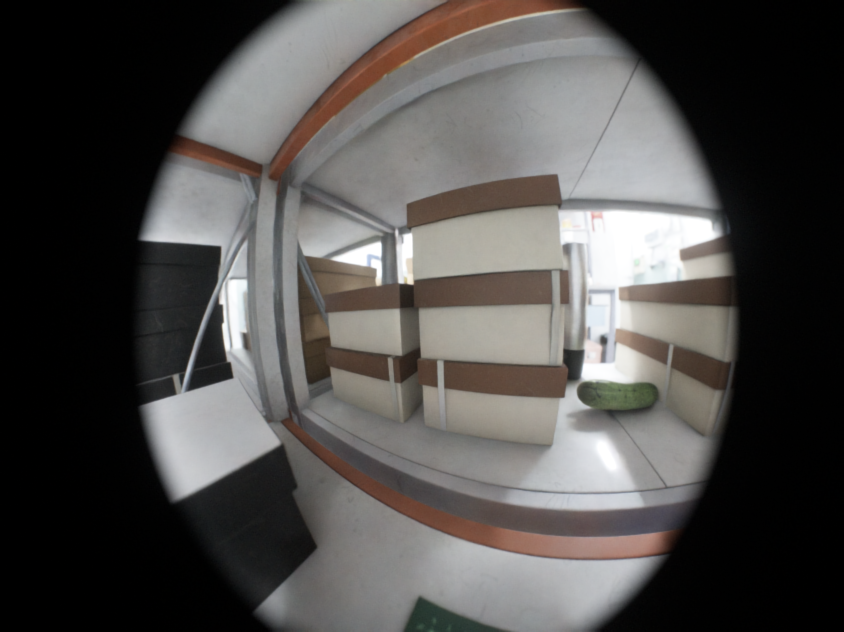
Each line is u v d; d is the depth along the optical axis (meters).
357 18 0.071
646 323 0.238
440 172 0.329
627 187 0.261
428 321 0.246
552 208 0.162
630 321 0.294
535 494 0.133
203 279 0.178
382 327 0.281
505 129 0.213
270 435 0.085
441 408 0.244
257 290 0.218
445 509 0.162
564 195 0.367
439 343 0.243
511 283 0.194
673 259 1.125
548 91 0.138
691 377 0.123
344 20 0.069
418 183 0.364
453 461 0.192
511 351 0.204
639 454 0.124
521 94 0.152
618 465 0.126
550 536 0.093
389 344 0.278
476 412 0.227
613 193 0.301
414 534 0.112
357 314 0.302
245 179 0.197
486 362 0.218
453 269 0.216
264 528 0.060
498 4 0.057
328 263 0.444
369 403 0.298
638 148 0.159
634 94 0.091
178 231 0.218
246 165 0.175
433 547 0.102
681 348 0.145
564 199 0.385
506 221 0.185
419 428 0.258
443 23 0.075
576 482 0.130
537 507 0.121
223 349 0.213
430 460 0.196
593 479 0.125
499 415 0.214
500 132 0.221
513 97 0.158
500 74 0.131
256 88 0.091
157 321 0.107
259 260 0.217
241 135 0.132
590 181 0.288
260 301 0.223
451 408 0.241
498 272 0.198
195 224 0.237
